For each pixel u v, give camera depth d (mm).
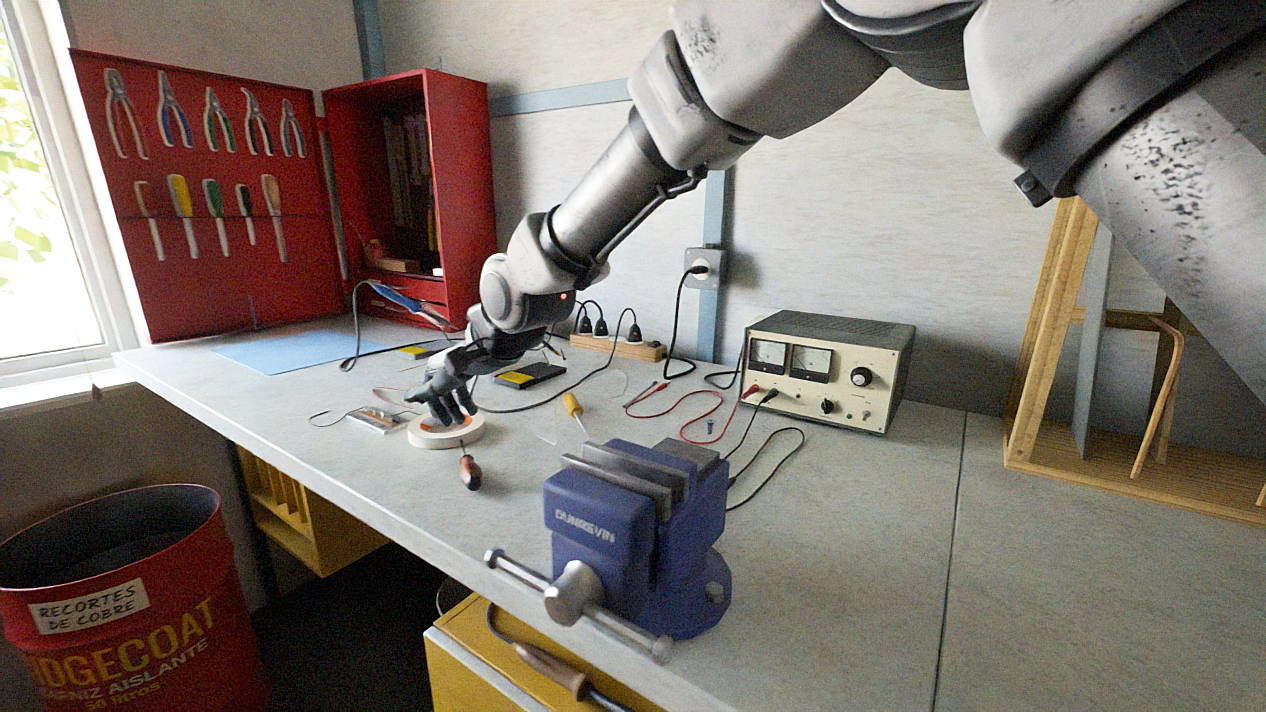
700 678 391
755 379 883
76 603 954
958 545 548
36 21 1155
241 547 1569
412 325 1517
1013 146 176
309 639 1533
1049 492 651
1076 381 840
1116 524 586
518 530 567
